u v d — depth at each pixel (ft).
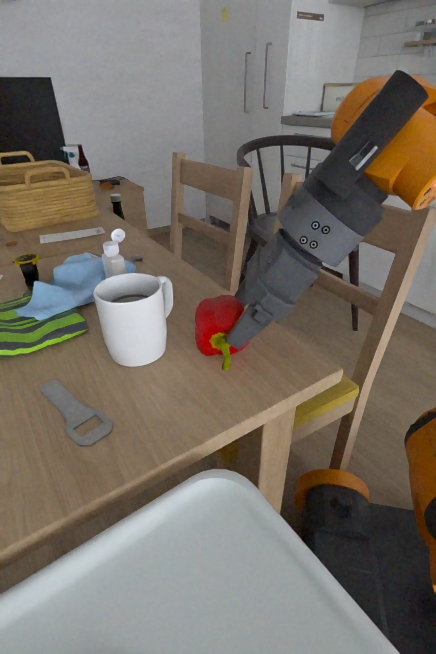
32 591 0.826
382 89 0.943
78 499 1.011
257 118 7.808
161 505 0.988
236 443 2.292
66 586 0.863
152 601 0.837
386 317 2.476
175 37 8.279
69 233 2.918
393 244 2.387
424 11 6.300
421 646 2.198
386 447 4.088
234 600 0.837
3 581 3.005
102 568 0.896
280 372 1.458
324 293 7.192
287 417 1.665
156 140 9.091
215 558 0.913
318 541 2.646
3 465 1.106
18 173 3.703
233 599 0.839
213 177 3.755
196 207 10.588
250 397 1.341
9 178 3.678
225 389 1.378
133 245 2.680
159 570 0.891
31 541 0.936
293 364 1.499
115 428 1.224
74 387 1.396
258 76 7.415
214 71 8.515
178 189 4.337
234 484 1.044
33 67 7.148
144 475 1.075
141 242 2.732
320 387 1.430
